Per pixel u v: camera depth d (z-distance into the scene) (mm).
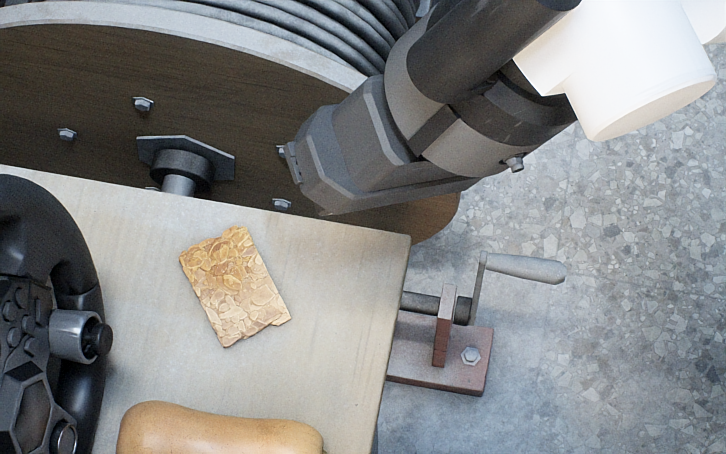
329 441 978
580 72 656
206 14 1411
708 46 1948
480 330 1784
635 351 1803
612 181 1882
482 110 708
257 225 1032
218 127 1493
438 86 684
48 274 897
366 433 980
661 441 1764
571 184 1881
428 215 1611
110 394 990
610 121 651
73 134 1580
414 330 1785
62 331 876
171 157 1549
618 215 1865
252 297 1007
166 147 1561
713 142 1899
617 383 1790
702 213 1865
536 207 1870
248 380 993
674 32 648
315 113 806
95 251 1026
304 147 797
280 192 1630
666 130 1906
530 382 1792
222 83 1393
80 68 1420
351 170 795
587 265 1843
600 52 647
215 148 1546
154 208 1037
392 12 1542
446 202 1567
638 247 1850
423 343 1779
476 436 1769
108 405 988
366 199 802
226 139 1518
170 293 1015
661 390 1786
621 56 644
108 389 992
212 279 1013
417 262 1846
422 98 731
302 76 1348
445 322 1597
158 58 1367
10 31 1369
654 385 1788
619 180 1882
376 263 1021
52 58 1409
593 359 1801
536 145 739
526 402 1783
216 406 987
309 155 794
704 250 1848
